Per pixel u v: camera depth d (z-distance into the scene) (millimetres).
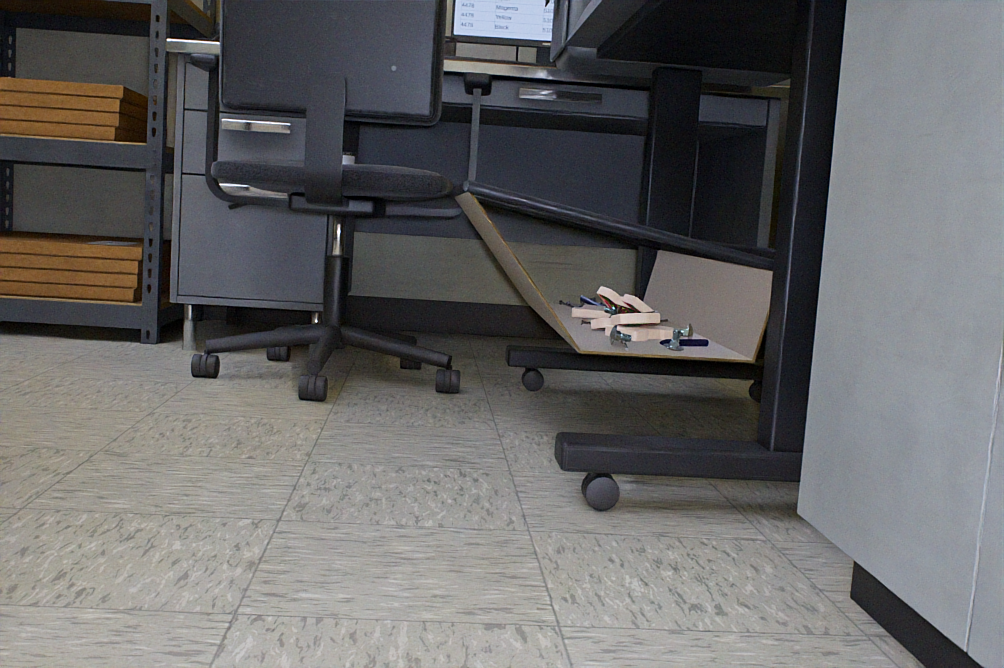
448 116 2902
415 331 3362
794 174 1394
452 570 1161
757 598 1135
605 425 2036
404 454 1689
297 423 1868
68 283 2697
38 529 1202
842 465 1046
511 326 3381
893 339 948
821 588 1180
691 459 1414
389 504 1401
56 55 3188
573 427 1996
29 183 3226
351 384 2306
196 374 2248
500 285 3366
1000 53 793
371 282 3336
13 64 3165
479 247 3348
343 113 2017
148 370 2311
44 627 937
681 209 2332
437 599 1071
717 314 1745
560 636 997
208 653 908
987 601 768
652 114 2317
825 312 1113
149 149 2646
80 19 3159
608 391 2442
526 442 1838
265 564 1139
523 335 3387
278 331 2298
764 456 1422
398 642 959
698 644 999
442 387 2259
